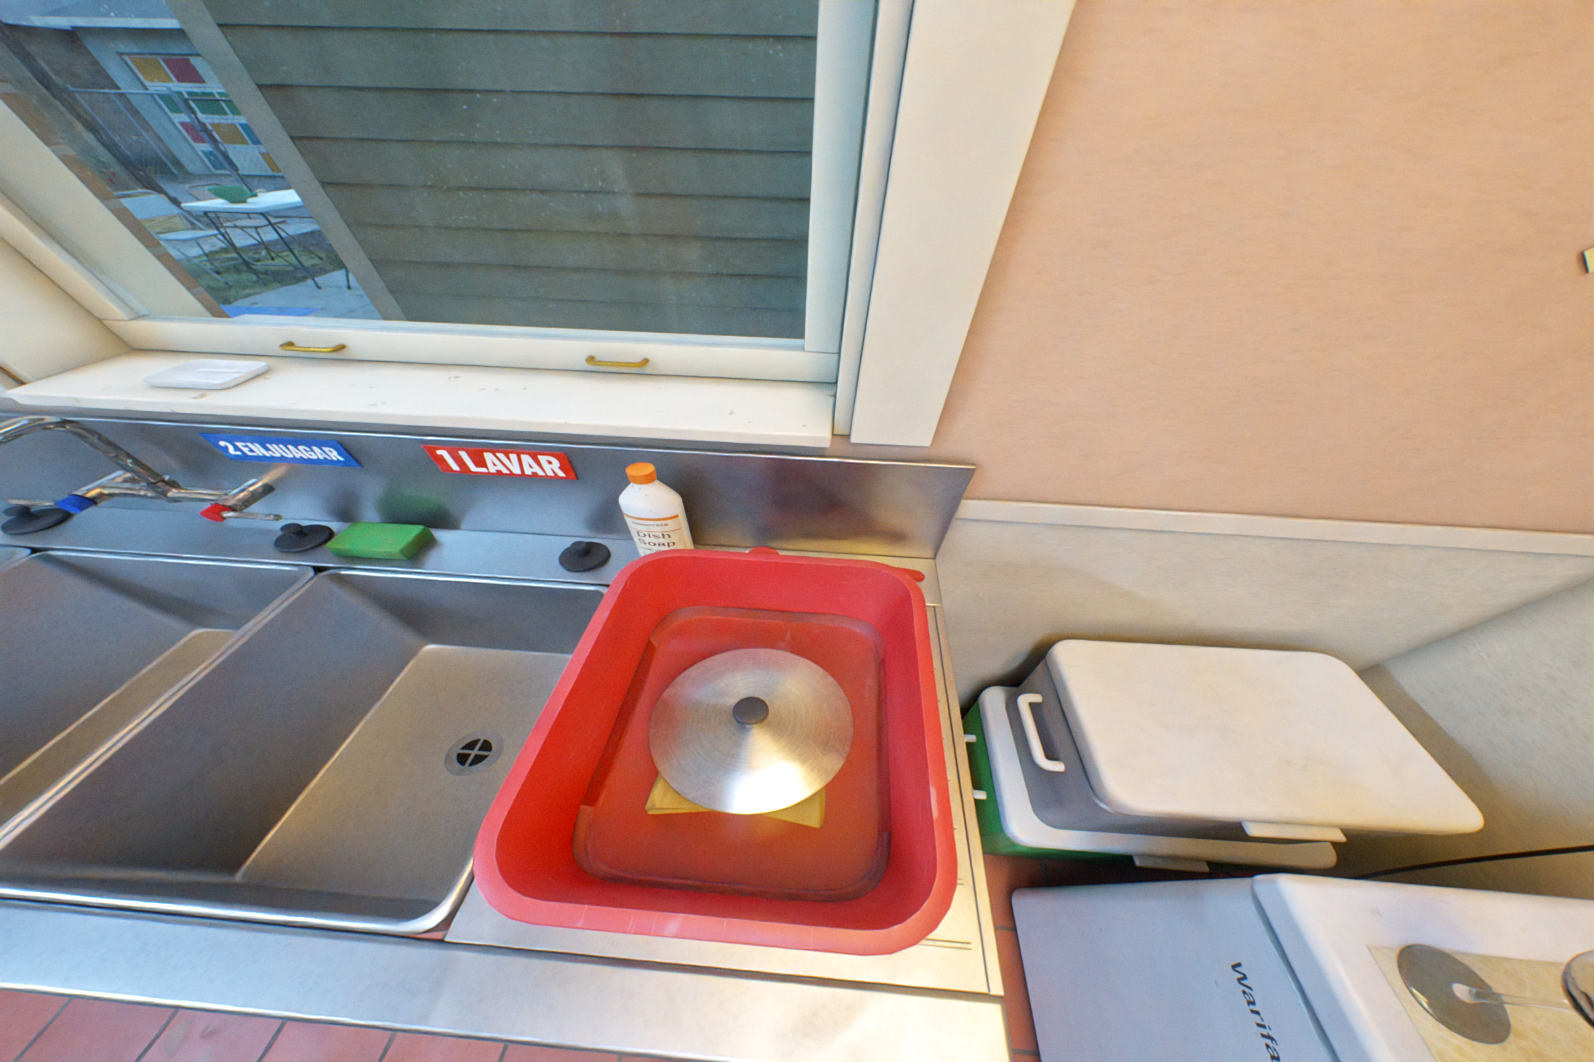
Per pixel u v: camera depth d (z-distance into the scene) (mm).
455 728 792
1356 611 823
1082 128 350
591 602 729
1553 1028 406
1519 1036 402
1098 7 304
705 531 745
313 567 731
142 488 703
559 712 417
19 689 724
